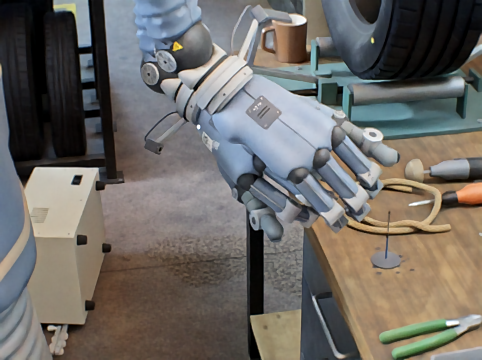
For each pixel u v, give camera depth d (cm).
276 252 313.3
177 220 331.7
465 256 148.4
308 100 129.9
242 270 304.4
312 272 169.3
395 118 190.5
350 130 129.3
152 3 124.2
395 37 164.4
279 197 133.9
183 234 323.7
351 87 184.1
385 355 127.6
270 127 127.1
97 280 300.2
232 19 512.1
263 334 250.3
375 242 152.5
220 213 335.4
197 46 128.5
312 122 126.2
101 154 354.2
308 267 172.3
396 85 184.4
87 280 277.8
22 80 327.3
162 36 126.7
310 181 125.6
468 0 160.1
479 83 200.6
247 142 128.4
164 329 278.0
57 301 269.6
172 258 310.9
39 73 381.3
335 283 144.4
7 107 328.3
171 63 129.1
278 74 193.4
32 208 272.3
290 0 478.0
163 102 418.3
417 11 161.0
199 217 333.2
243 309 286.3
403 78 185.1
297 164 124.7
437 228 153.9
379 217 159.2
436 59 173.7
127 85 435.5
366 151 129.2
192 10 126.6
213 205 340.3
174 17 125.2
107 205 341.1
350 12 196.0
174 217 333.4
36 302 270.2
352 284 142.5
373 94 183.4
